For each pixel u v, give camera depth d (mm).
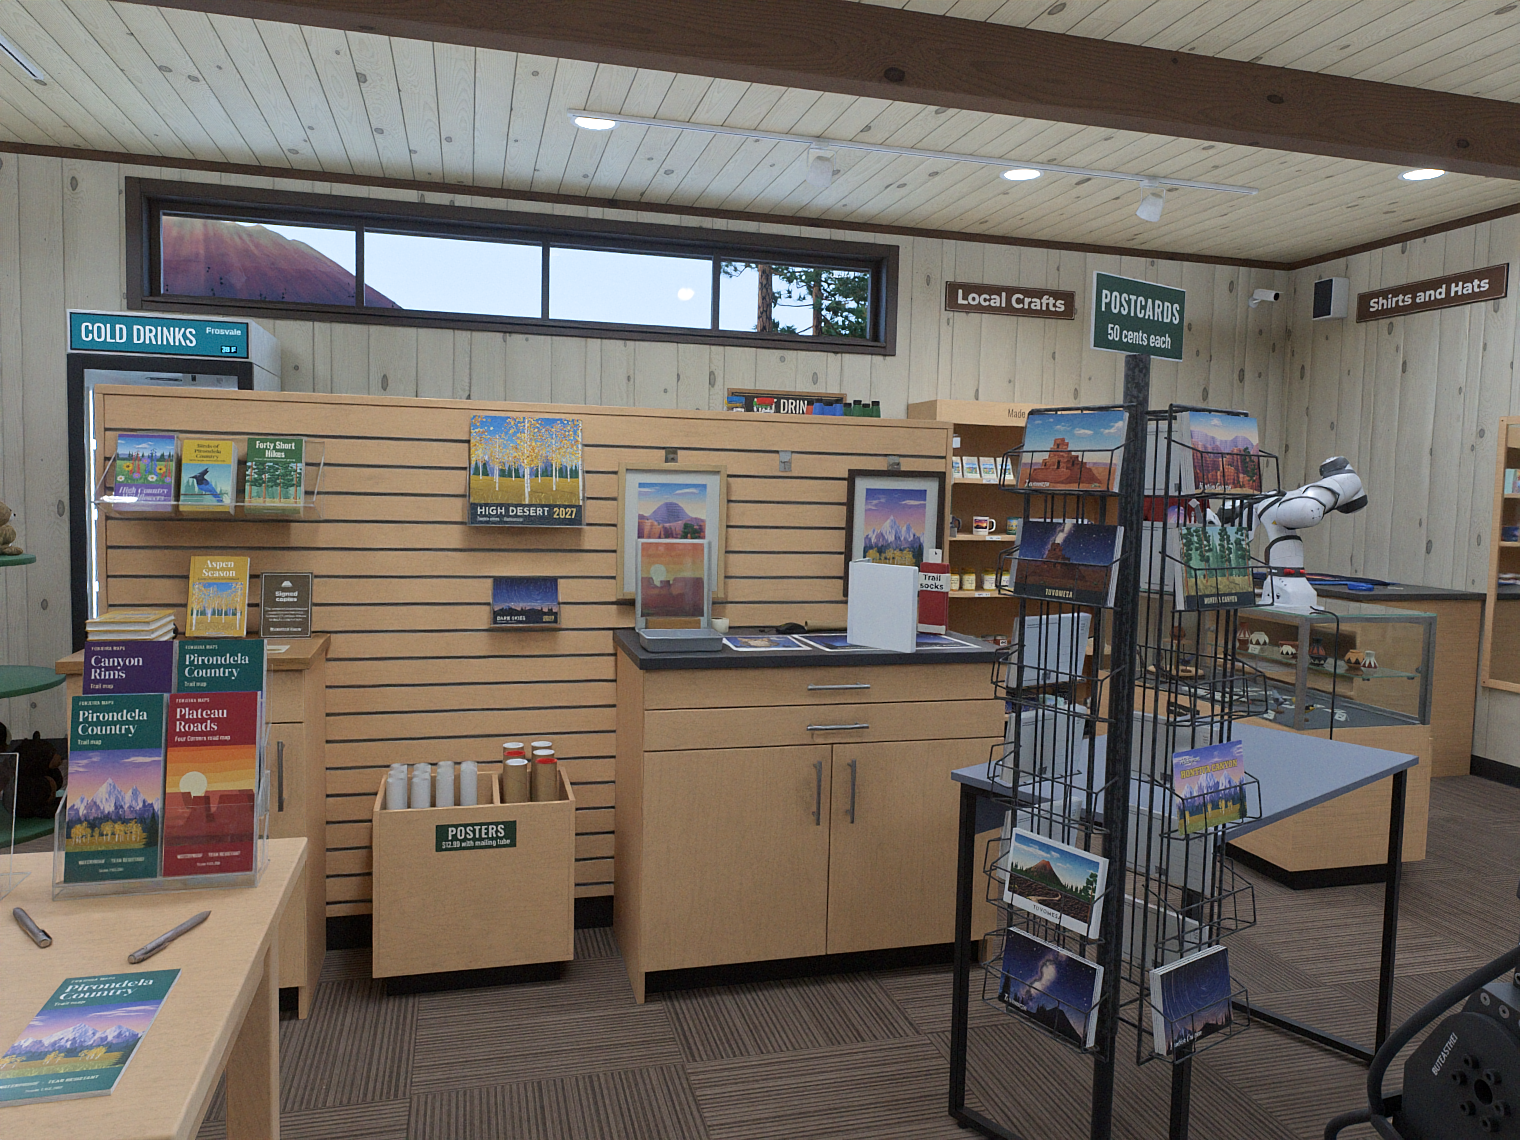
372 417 2944
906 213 5549
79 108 4251
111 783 1364
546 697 3124
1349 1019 2770
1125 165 4650
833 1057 2523
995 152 4517
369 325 5160
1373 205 5182
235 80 3906
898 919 2914
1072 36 3343
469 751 3077
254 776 1407
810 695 2801
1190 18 3206
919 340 5910
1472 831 4385
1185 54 3452
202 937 1231
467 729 3071
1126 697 1479
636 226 5444
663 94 3939
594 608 3142
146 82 3948
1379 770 2329
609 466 3124
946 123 4175
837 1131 2233
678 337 5541
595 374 5458
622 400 5504
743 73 3143
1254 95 3530
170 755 1386
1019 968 1478
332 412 2916
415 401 2967
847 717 2832
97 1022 1025
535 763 2949
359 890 3024
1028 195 5165
